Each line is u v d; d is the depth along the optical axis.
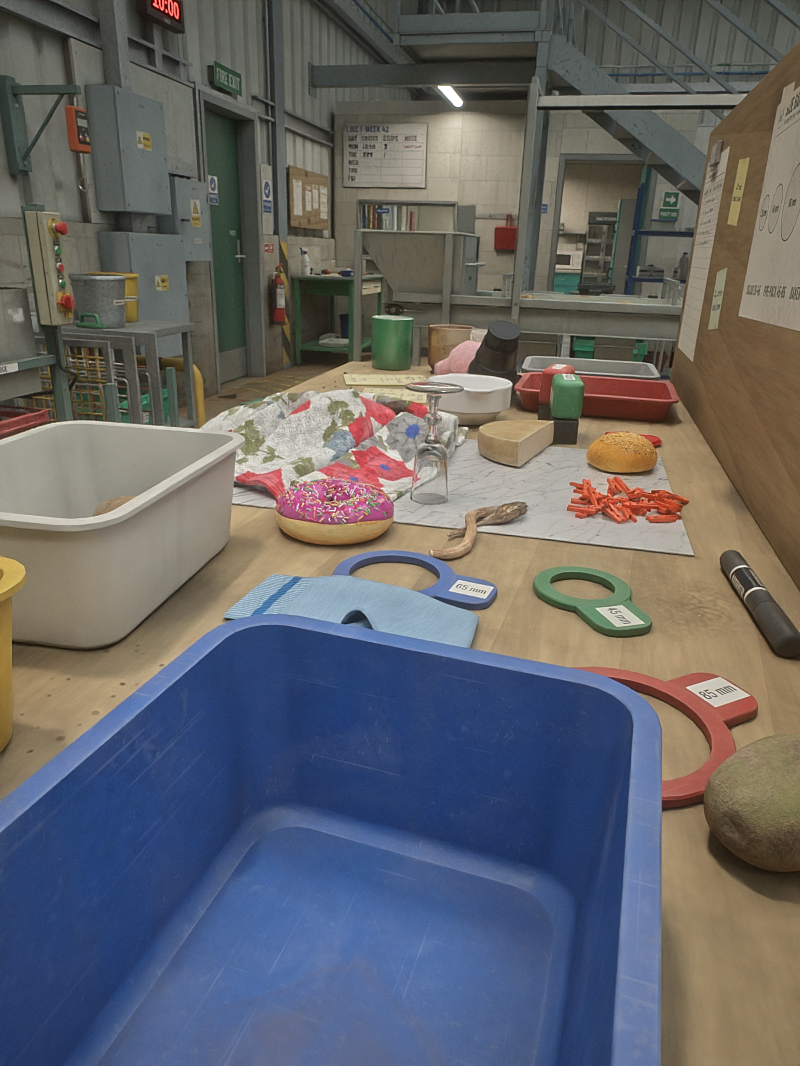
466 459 0.823
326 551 0.566
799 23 4.832
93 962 0.212
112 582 0.403
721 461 0.838
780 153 0.727
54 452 0.563
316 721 0.287
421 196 7.695
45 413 2.553
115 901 0.220
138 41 4.356
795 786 0.269
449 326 1.429
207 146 5.531
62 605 0.401
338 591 0.487
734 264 0.896
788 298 0.638
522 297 4.323
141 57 4.482
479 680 0.260
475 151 7.429
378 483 0.712
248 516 0.634
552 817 0.264
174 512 0.460
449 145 7.465
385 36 9.186
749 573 0.511
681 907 0.266
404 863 0.278
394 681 0.271
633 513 0.665
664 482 0.763
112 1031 0.215
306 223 7.175
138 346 4.381
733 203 0.946
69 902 0.202
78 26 3.928
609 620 0.461
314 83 6.146
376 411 0.832
